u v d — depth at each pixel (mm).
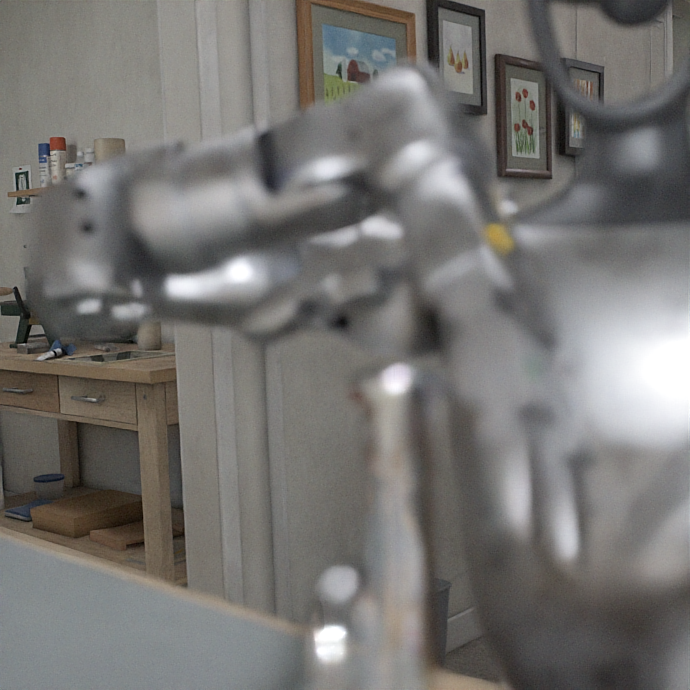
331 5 2332
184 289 543
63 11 3951
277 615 2345
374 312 574
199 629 566
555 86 522
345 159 460
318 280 453
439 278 384
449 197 402
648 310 495
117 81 3749
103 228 505
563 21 3134
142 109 3661
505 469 344
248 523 2278
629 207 522
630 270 504
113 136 3798
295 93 2287
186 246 486
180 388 2270
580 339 506
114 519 3475
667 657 510
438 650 438
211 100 2143
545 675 541
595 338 503
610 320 501
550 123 3049
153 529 2855
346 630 224
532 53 3010
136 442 3877
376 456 427
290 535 2322
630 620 514
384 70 470
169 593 630
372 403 419
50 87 4063
